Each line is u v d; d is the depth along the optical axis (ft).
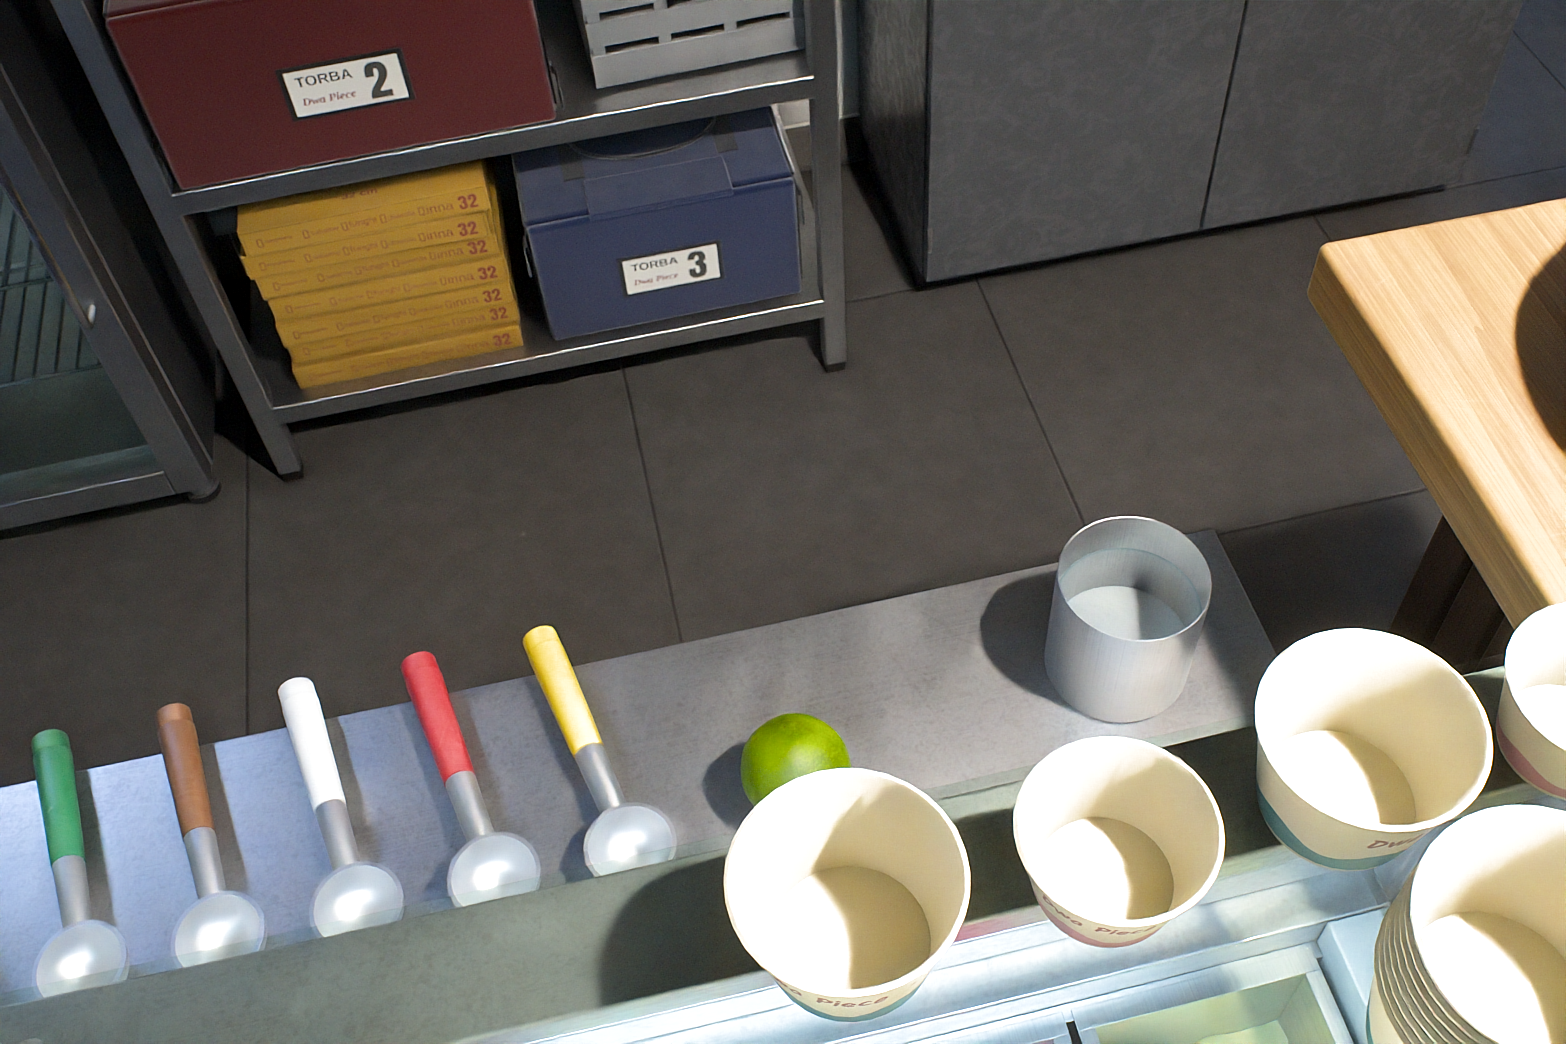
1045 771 1.831
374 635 6.954
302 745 3.362
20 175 5.598
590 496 7.399
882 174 8.296
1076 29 6.773
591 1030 2.944
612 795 3.238
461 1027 1.844
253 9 5.556
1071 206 7.613
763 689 3.491
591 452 7.573
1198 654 3.490
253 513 7.439
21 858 3.311
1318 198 7.957
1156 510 7.176
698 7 6.176
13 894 3.258
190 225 6.307
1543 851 1.593
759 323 7.429
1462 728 1.825
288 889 3.238
